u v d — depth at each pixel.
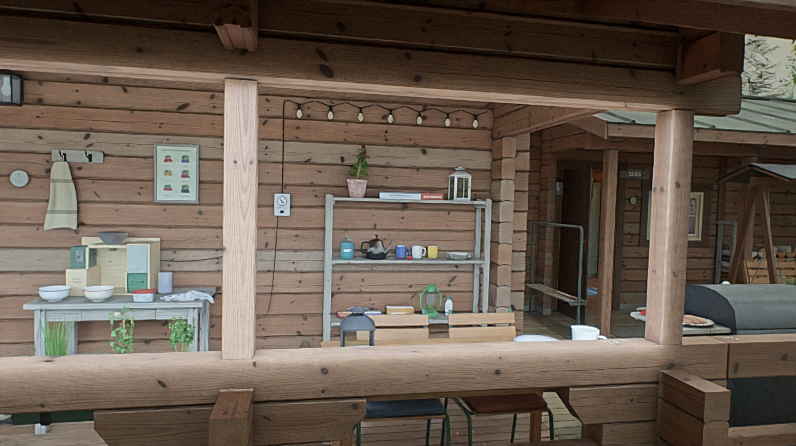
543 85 2.005
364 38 1.862
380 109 3.929
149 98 3.608
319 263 3.901
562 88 2.022
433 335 4.108
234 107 1.788
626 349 2.139
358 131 3.905
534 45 1.989
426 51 1.910
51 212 3.451
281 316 3.872
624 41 2.063
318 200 3.874
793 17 1.154
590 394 2.117
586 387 2.118
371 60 1.870
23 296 3.530
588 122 5.210
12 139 3.456
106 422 1.759
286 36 1.823
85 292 3.108
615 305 7.216
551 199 6.725
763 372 2.280
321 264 3.904
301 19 1.815
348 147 3.897
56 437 3.061
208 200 3.721
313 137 3.842
